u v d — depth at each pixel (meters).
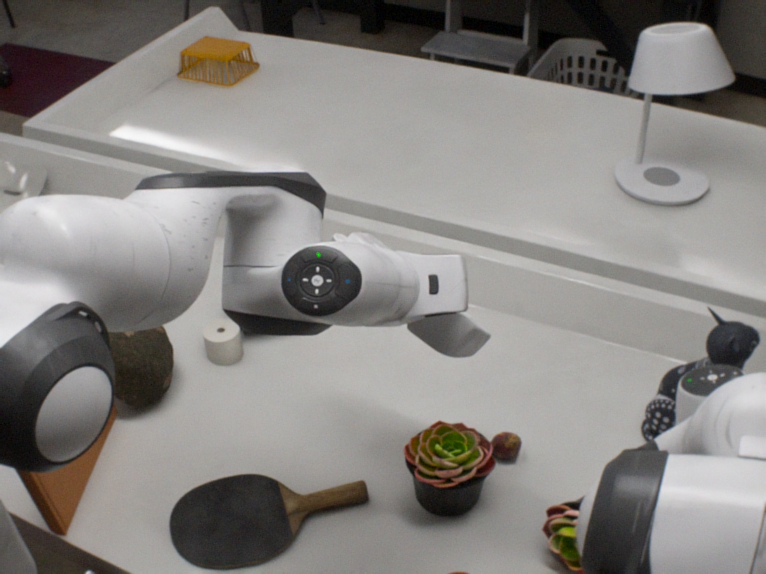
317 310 0.814
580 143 1.889
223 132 1.995
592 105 2.023
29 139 1.872
